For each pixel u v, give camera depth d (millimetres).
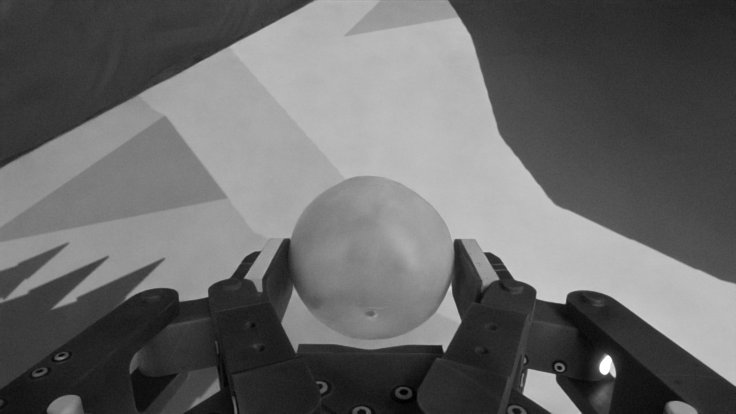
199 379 365
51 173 449
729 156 489
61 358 91
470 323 94
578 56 553
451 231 435
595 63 548
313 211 146
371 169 465
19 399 80
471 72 534
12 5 369
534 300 114
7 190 439
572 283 415
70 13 405
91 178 448
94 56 446
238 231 427
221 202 441
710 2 610
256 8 541
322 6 578
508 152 481
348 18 570
